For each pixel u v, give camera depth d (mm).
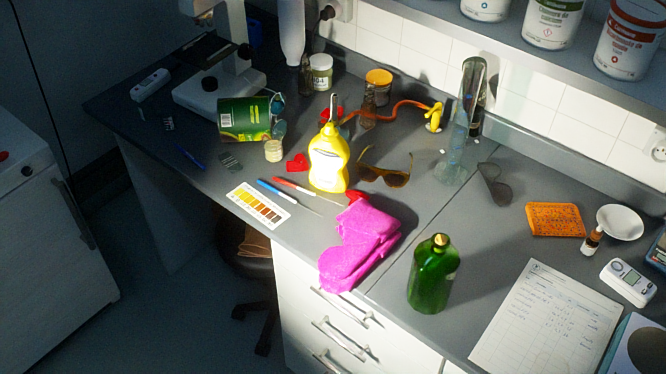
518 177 1388
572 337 1089
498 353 1066
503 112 1431
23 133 1564
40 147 1525
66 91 2084
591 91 1000
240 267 1632
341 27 1623
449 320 1116
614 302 1142
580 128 1314
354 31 1599
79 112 2176
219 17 1466
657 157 1178
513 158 1434
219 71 1597
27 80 1932
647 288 1129
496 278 1185
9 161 1487
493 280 1181
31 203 1577
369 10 1518
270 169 1402
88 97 2176
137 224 2439
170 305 2166
